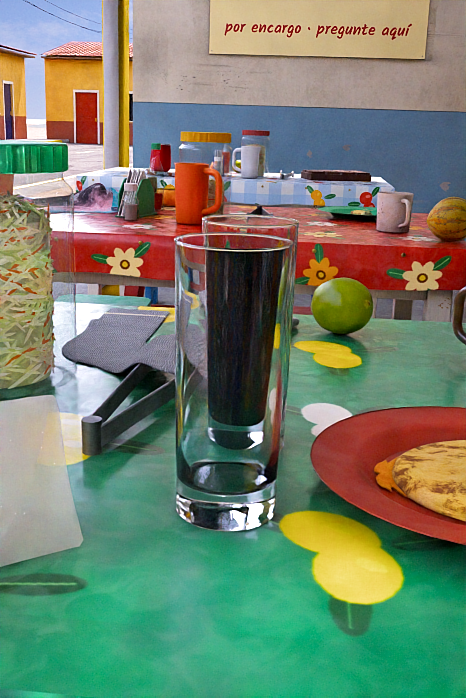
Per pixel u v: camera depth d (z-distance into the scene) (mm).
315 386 714
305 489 510
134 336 849
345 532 457
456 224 1642
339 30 5557
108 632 361
